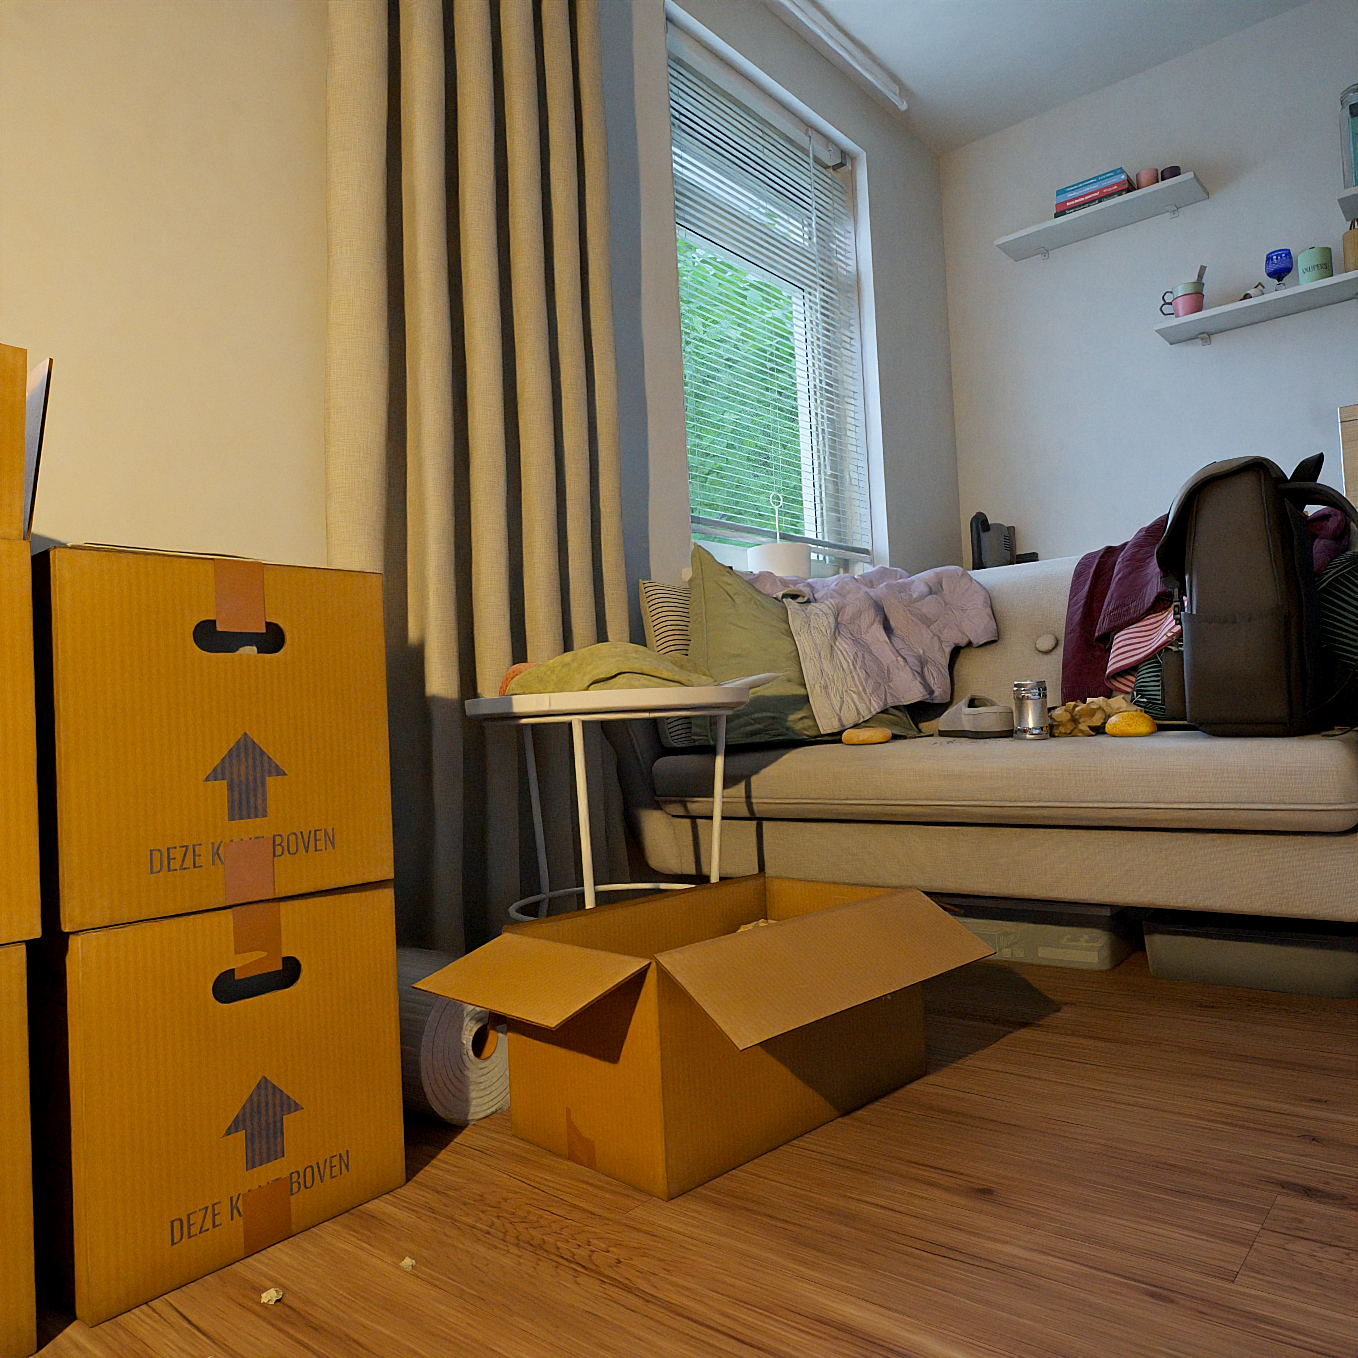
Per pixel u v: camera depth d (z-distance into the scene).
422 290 1.750
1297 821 1.352
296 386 1.702
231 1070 0.975
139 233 1.522
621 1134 1.093
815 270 3.295
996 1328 0.808
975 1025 1.579
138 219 1.522
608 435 2.115
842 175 3.332
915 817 1.709
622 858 2.106
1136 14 2.990
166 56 1.569
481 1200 1.073
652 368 2.406
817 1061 1.221
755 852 1.985
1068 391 3.416
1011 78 3.266
